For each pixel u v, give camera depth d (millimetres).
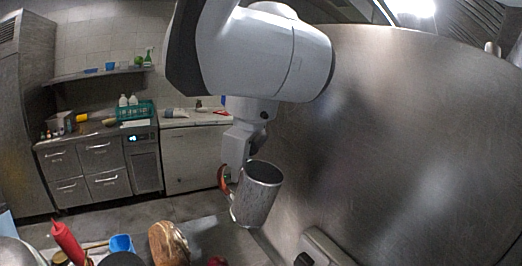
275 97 180
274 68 141
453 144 147
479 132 113
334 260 298
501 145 87
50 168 875
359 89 252
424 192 190
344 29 238
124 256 274
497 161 94
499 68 65
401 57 180
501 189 90
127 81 1561
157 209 1662
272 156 473
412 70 173
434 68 145
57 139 872
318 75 155
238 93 166
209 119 1706
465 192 137
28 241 660
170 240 416
